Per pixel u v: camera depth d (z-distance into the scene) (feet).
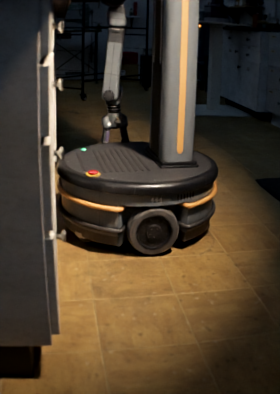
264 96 13.212
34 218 2.798
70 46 22.147
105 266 4.963
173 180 4.993
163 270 4.909
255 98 13.328
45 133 2.644
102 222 5.104
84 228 5.266
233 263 5.075
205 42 19.327
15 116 2.577
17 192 2.728
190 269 4.934
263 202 6.908
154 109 5.656
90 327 3.906
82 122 12.332
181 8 4.848
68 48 22.166
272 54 12.181
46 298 2.995
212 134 11.324
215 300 4.349
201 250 5.368
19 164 2.674
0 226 2.781
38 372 3.299
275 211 6.565
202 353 3.581
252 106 13.592
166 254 5.260
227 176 8.096
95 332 3.840
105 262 5.049
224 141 10.653
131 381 3.256
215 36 13.738
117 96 6.257
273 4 14.888
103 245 5.443
